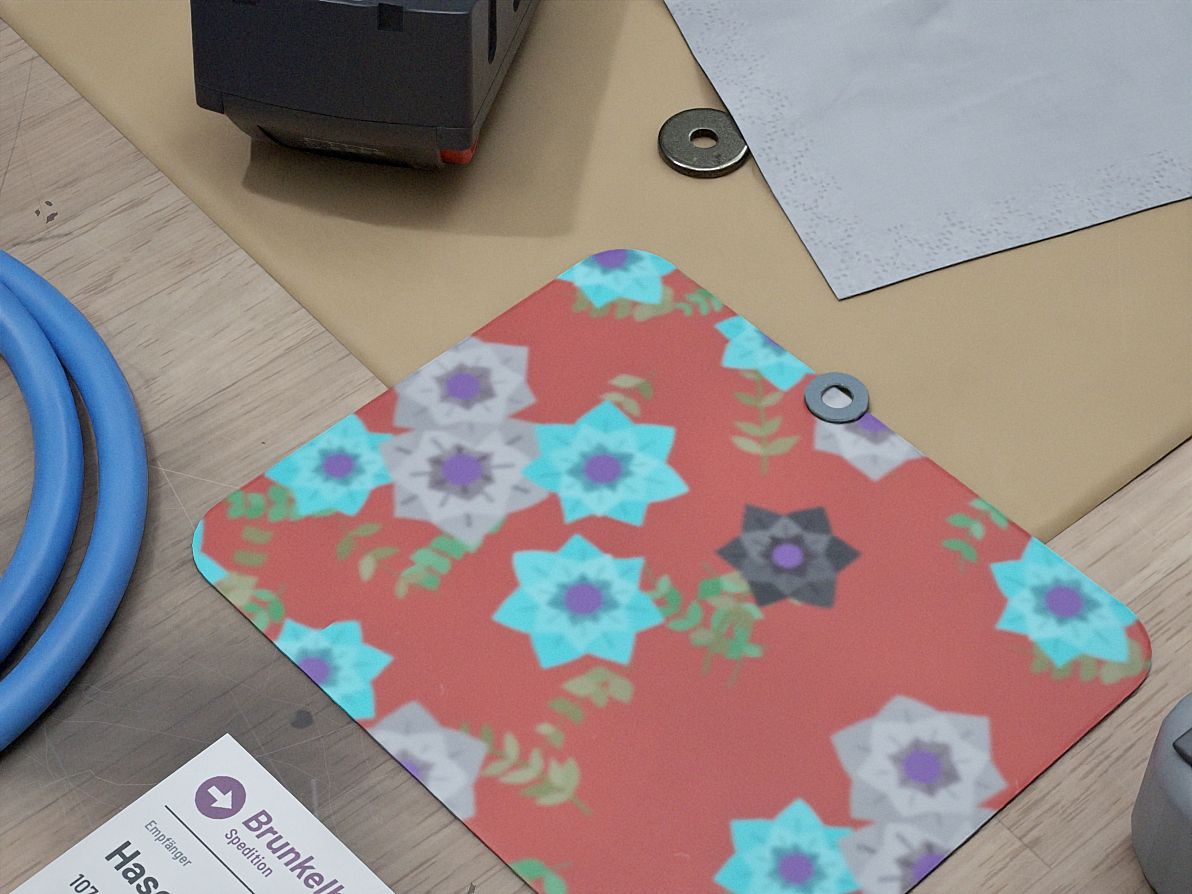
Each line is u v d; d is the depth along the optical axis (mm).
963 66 797
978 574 670
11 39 803
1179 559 676
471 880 610
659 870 611
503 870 612
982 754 633
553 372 713
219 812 620
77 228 750
